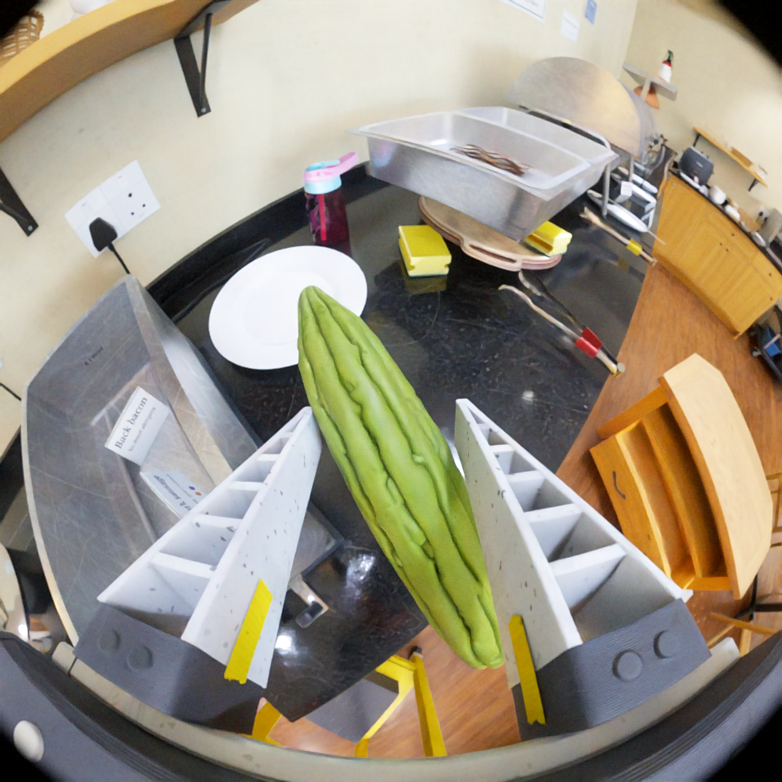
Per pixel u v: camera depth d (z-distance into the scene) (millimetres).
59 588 104
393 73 477
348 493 339
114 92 177
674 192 1340
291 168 540
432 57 481
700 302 1702
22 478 327
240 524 50
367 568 298
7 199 141
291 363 396
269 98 377
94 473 250
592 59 791
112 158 260
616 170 889
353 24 316
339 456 93
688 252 1559
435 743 307
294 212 616
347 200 636
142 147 288
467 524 85
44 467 168
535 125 503
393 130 404
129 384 325
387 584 288
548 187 265
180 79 240
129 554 218
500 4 363
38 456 166
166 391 176
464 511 87
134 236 390
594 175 419
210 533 51
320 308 105
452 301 468
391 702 563
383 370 95
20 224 186
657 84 556
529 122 507
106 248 351
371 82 471
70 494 187
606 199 576
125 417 255
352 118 530
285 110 420
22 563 139
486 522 65
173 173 367
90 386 275
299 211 624
